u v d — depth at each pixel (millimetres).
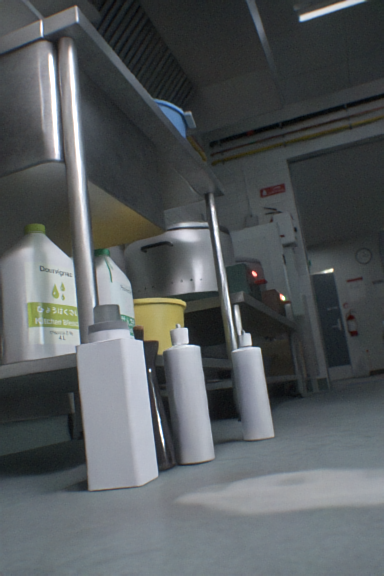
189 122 1752
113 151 1145
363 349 9144
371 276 9344
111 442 646
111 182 1102
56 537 425
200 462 767
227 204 4751
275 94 3515
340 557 287
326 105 4591
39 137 922
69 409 1917
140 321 1478
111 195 1100
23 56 970
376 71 4339
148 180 1327
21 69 966
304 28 3681
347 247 9575
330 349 9476
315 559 290
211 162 4877
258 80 3576
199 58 3377
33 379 973
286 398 3393
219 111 3636
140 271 2144
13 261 964
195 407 785
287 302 2872
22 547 404
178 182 1711
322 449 740
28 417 1680
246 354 1020
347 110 4518
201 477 644
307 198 7233
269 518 397
